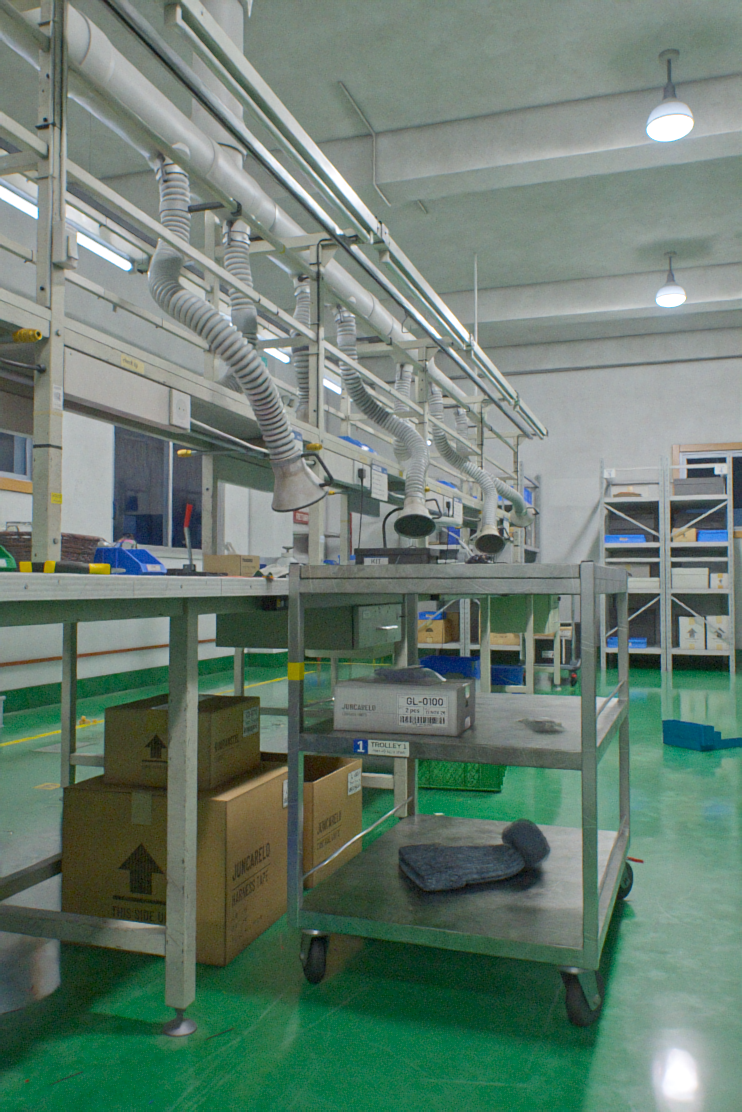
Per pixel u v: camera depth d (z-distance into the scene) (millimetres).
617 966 1889
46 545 1727
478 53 4578
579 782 3657
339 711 1806
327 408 4298
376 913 1738
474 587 1663
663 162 5105
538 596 6515
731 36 4433
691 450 9565
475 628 10239
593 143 4982
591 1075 1469
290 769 1773
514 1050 1547
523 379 10177
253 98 2153
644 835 2882
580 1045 1564
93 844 1990
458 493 5068
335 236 2998
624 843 2213
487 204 6391
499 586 1647
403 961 1913
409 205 6410
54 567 1349
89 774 3795
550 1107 1378
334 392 10898
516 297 8116
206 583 1575
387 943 2009
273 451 2489
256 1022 1645
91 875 1989
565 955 1582
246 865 1987
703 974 1851
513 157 5122
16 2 1812
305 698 6358
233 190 2877
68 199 2458
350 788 2621
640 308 7792
